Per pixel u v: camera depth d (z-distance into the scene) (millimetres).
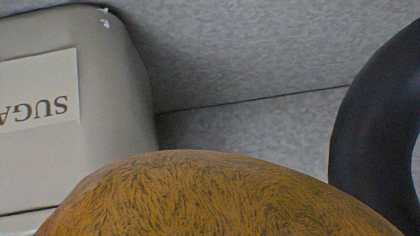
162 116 351
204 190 80
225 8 290
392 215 200
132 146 253
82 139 245
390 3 299
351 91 218
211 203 79
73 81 254
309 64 331
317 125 342
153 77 326
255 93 347
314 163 334
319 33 311
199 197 79
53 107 252
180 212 77
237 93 346
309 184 88
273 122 344
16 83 257
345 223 83
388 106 210
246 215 79
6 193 241
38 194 239
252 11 293
